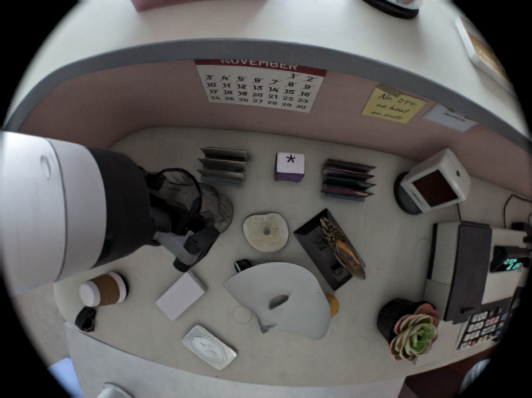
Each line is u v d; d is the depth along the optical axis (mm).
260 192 451
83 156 97
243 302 399
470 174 447
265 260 438
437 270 394
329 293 431
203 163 426
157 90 318
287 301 411
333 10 165
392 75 171
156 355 416
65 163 81
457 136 303
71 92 258
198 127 465
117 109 363
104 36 166
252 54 180
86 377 436
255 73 268
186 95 335
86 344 451
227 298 431
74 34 170
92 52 164
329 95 296
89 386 432
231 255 439
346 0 168
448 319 323
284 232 431
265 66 251
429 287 408
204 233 194
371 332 421
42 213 64
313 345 420
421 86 171
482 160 351
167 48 170
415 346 302
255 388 446
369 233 442
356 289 431
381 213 446
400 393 893
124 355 451
